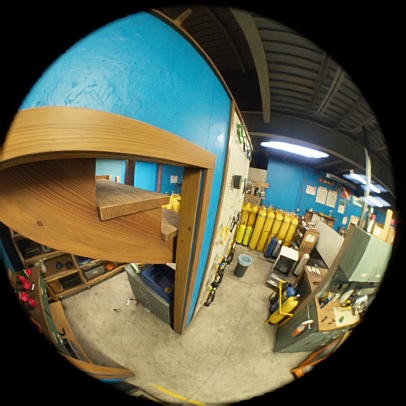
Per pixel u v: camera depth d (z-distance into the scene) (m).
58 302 0.477
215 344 0.821
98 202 0.286
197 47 0.171
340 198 2.040
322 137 0.963
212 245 0.786
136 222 0.404
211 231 0.740
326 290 0.549
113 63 0.072
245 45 0.584
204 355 0.653
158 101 0.201
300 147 1.636
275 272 2.050
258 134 1.571
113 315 0.953
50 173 0.128
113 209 0.288
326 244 1.471
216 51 0.899
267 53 0.307
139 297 1.272
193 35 0.512
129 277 1.234
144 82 0.149
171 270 1.212
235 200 1.225
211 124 0.427
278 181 3.305
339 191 2.018
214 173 0.564
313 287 0.787
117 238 0.342
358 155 0.530
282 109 1.146
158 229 0.517
